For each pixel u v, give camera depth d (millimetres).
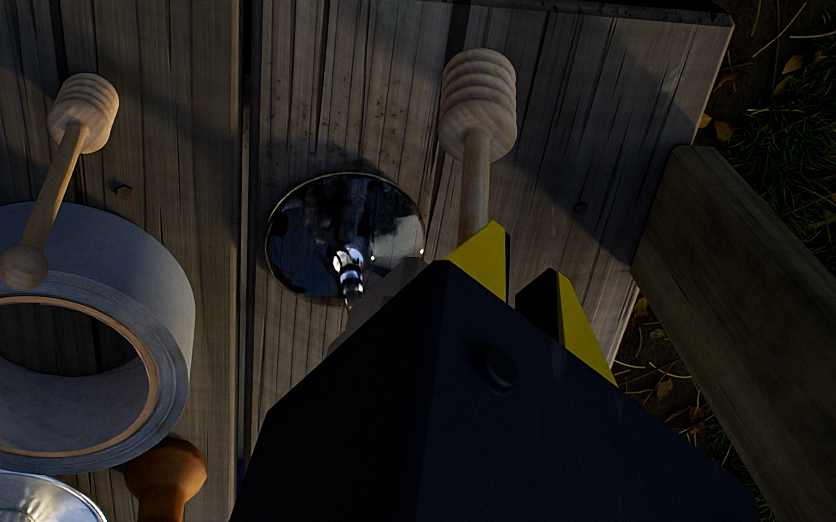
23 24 284
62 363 372
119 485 424
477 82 210
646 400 1692
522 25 311
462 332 101
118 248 317
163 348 319
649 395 1668
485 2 305
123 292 301
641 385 1663
